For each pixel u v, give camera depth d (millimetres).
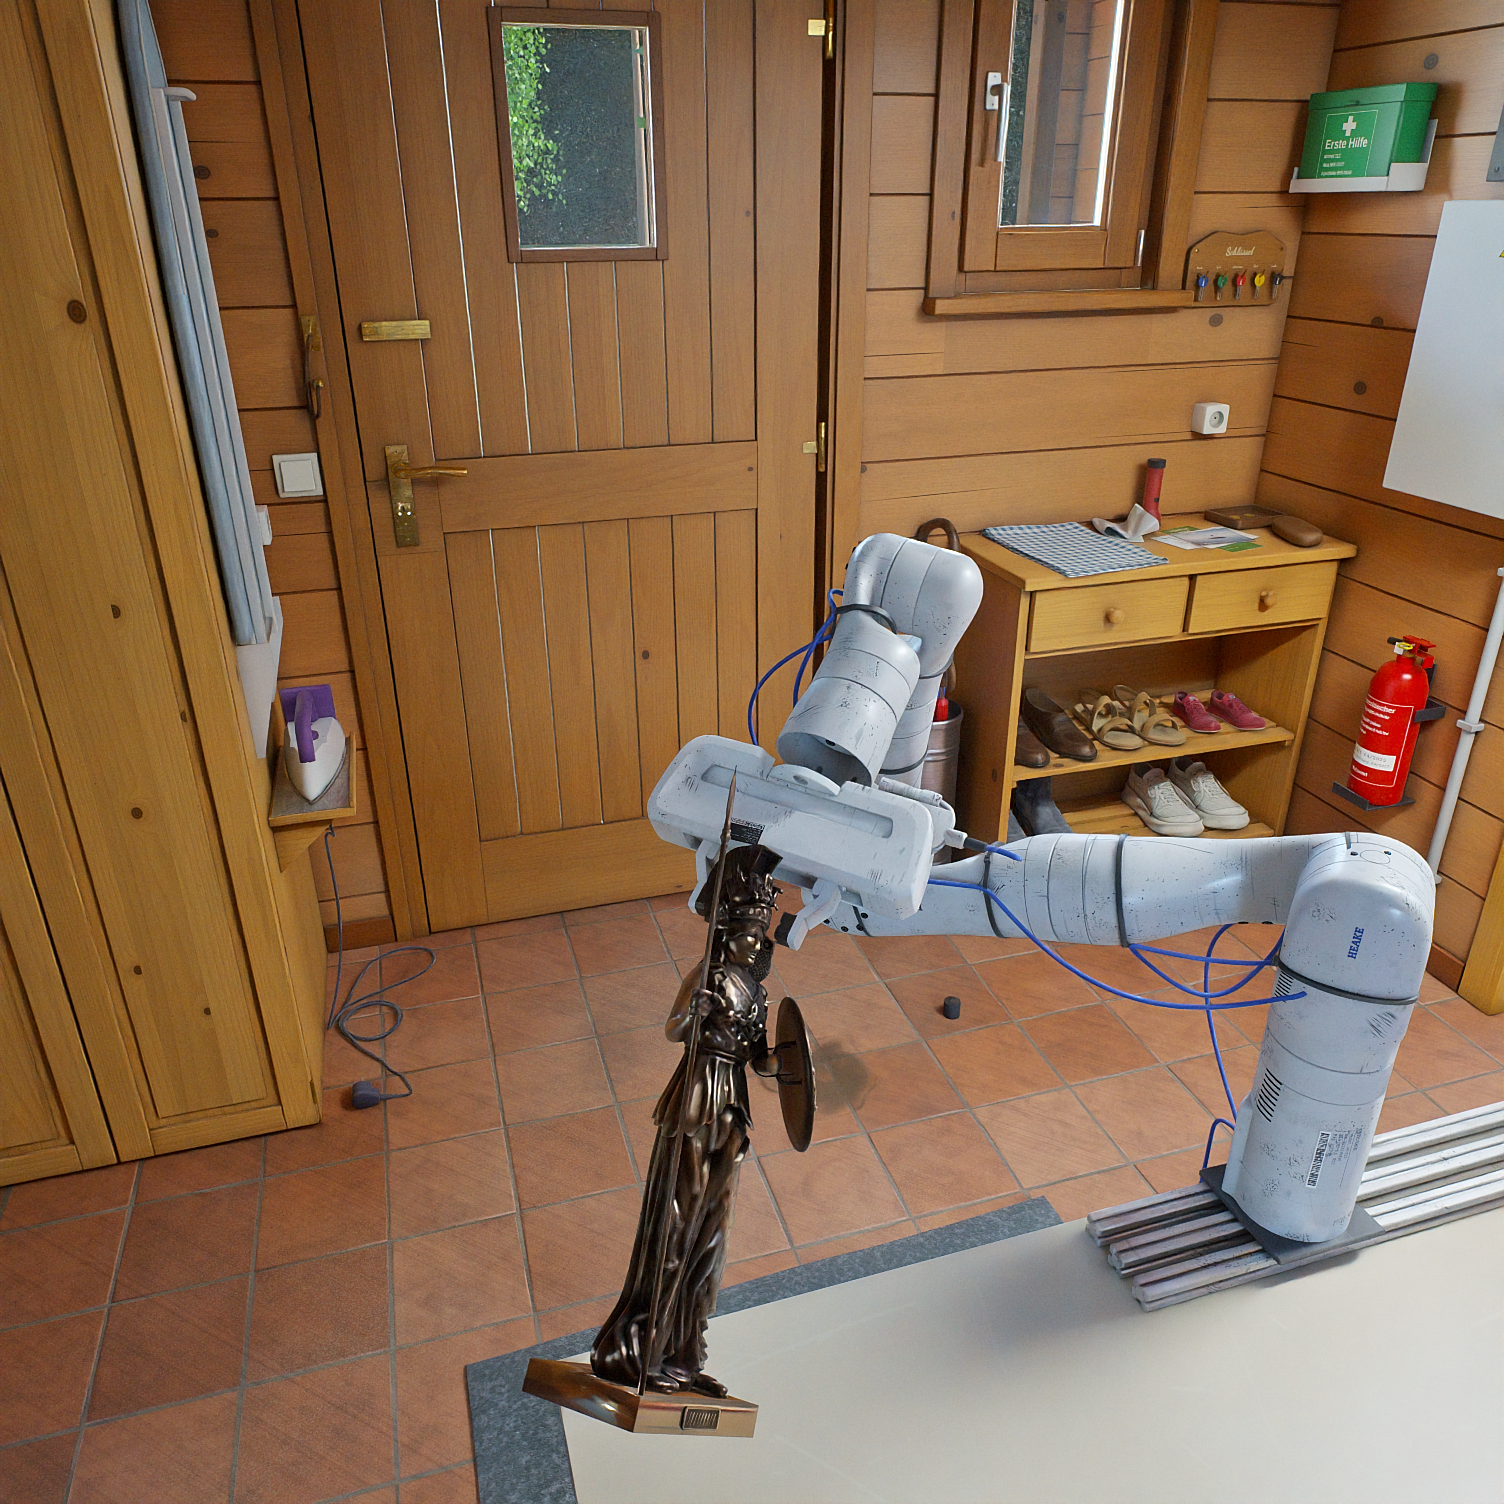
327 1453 1569
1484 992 2385
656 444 2382
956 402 2533
